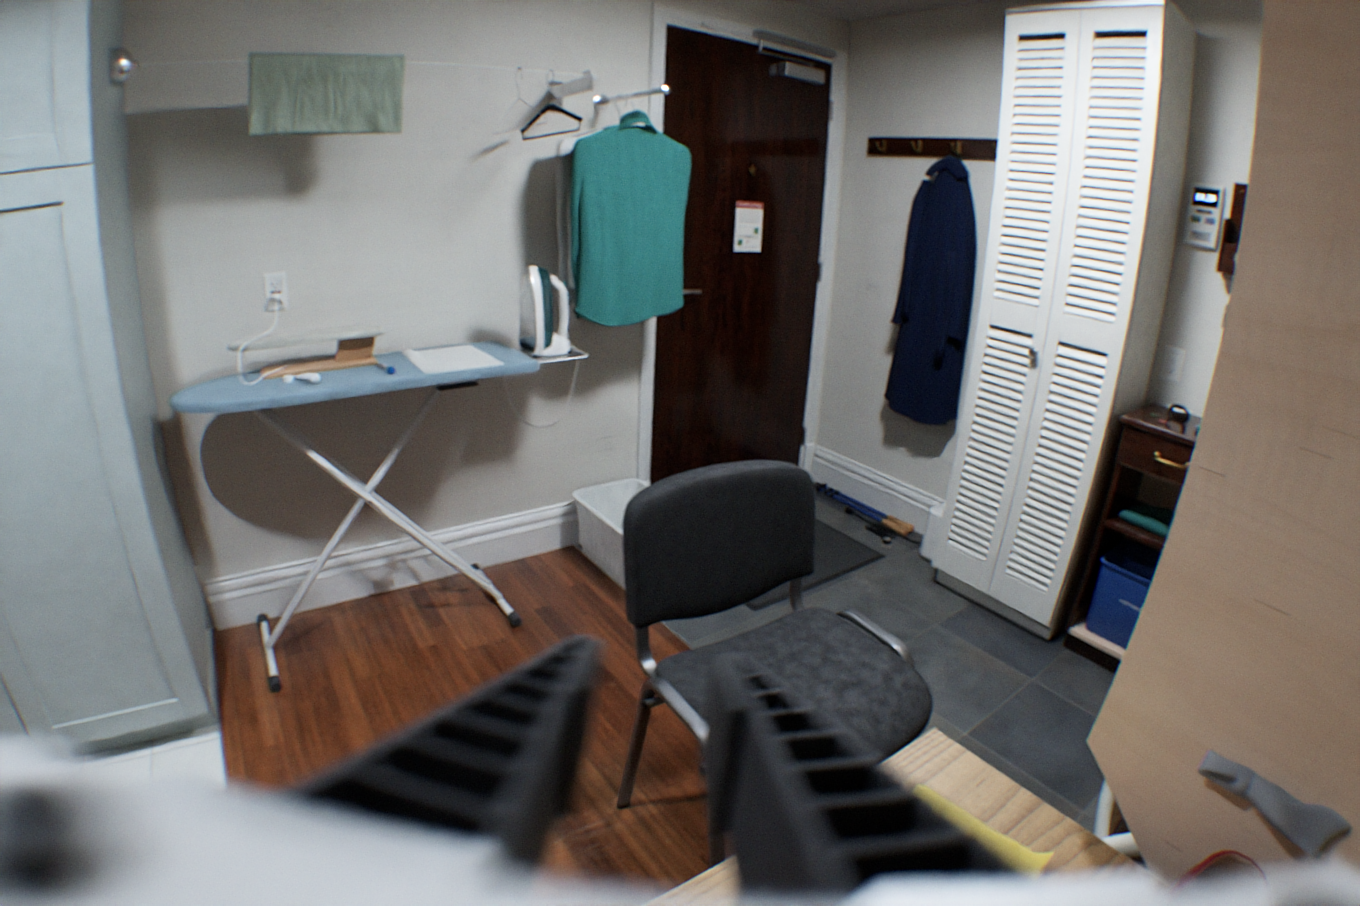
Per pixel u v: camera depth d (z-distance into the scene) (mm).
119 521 1334
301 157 1799
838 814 62
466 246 2177
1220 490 403
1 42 906
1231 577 400
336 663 1975
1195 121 1680
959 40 2318
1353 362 312
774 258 2921
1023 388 2080
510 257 2275
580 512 2639
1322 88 291
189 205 1666
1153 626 457
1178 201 1762
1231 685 403
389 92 1643
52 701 1324
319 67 1514
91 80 1045
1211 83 1602
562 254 2236
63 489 1242
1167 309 1904
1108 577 1956
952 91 2408
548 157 2227
